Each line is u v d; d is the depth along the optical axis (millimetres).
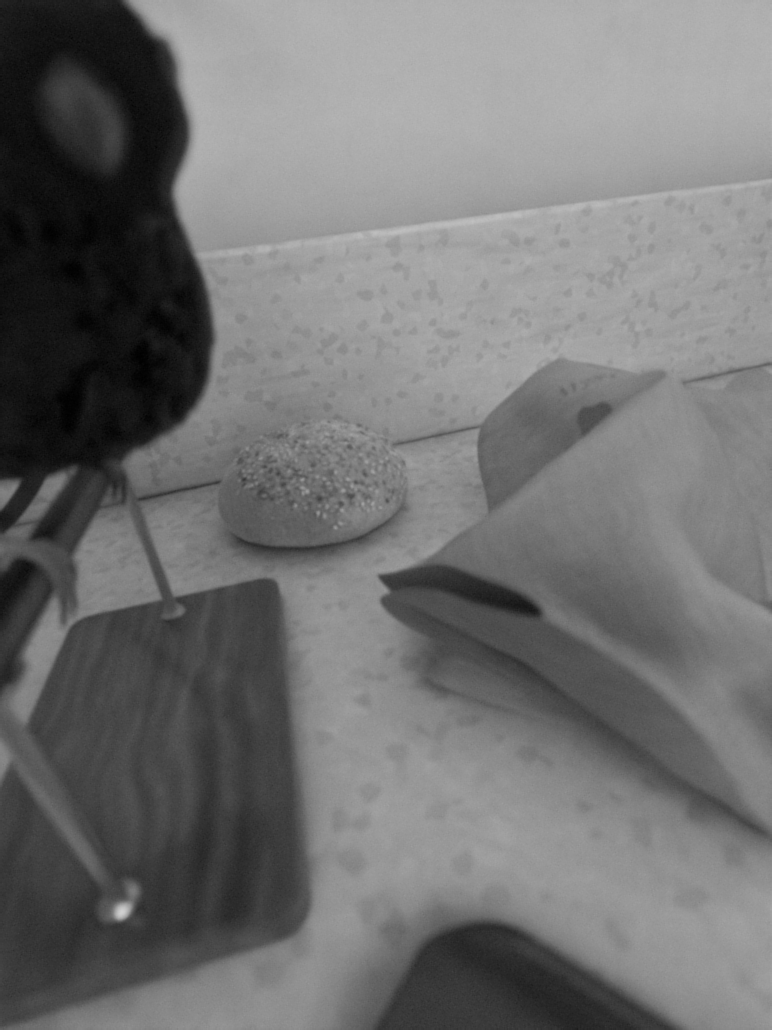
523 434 184
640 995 85
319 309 251
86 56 55
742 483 159
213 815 110
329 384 267
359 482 200
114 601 194
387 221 283
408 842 109
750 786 107
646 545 119
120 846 106
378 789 120
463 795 117
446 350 277
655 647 126
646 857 102
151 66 60
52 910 97
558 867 102
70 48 54
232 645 154
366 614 173
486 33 260
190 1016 89
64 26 53
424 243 252
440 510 226
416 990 78
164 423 88
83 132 51
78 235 65
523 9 260
